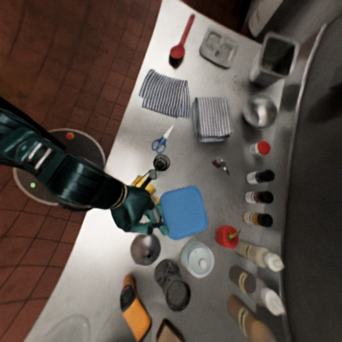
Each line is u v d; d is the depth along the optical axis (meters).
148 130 0.728
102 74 1.678
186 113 0.780
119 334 0.587
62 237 1.370
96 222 0.623
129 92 1.705
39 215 1.365
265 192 0.664
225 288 0.681
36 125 0.899
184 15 0.870
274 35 0.830
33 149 0.352
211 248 0.697
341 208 0.550
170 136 0.745
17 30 1.587
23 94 1.499
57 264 1.337
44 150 0.348
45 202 1.169
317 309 0.558
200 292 0.659
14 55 1.545
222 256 0.701
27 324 1.278
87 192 0.267
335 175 0.585
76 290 0.579
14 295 1.282
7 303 1.275
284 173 0.733
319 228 0.578
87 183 0.264
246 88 0.879
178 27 0.852
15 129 0.386
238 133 0.822
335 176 0.584
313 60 0.848
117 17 1.817
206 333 0.642
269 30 1.177
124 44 1.785
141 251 0.593
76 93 1.592
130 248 0.624
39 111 1.498
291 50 0.860
